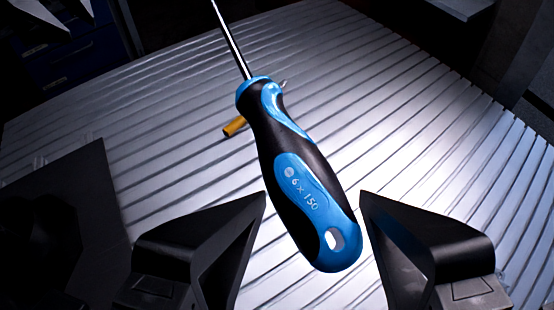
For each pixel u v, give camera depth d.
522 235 0.390
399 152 0.558
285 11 0.985
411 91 0.676
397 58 0.776
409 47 0.820
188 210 0.454
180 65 0.751
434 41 1.168
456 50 1.083
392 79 0.717
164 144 0.557
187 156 0.539
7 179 0.453
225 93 0.669
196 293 0.063
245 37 0.851
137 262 0.063
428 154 0.537
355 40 0.840
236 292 0.092
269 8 2.390
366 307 0.337
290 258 0.409
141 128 0.587
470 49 1.019
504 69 0.894
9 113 1.389
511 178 0.478
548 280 0.309
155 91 0.676
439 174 0.501
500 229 0.402
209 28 2.355
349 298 0.349
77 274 0.316
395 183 0.493
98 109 0.634
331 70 0.734
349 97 0.660
